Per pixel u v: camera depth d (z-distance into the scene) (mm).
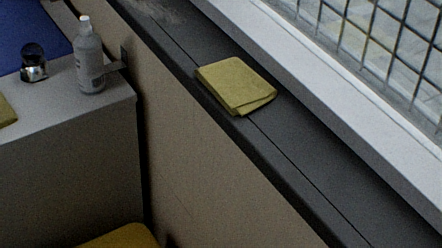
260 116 864
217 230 1131
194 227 1241
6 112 1111
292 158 804
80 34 1097
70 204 1284
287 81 905
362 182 776
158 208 1421
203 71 915
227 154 971
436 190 726
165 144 1216
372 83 902
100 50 1123
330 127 849
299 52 930
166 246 1479
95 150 1226
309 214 746
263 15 1006
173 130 1148
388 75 868
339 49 952
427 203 719
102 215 1370
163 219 1417
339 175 784
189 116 1054
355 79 886
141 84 1217
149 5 1076
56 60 1259
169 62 970
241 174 951
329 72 896
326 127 853
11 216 1202
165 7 1074
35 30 1336
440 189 727
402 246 700
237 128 844
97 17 1322
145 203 1506
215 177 1048
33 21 1363
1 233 1216
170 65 971
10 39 1307
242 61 939
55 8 1415
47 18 1376
